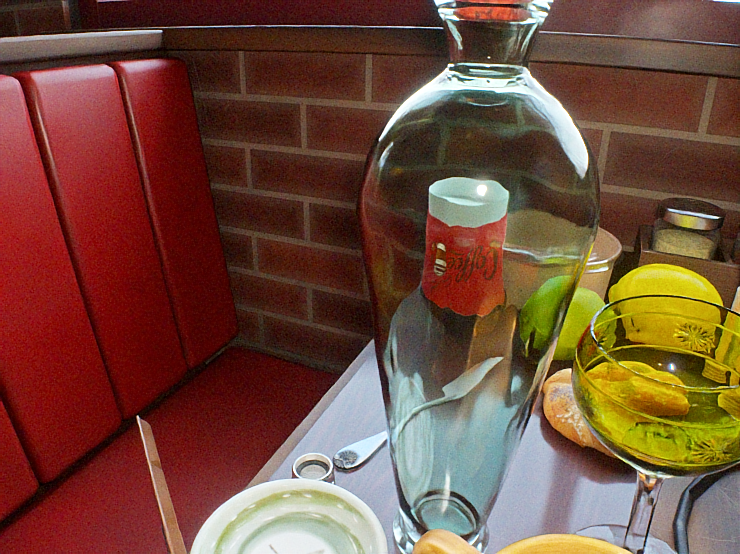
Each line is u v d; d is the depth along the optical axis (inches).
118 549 23.76
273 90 31.83
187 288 34.24
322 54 29.73
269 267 37.13
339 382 16.76
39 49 24.74
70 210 26.29
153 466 5.51
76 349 27.11
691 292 17.09
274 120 32.58
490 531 11.74
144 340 31.27
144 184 30.82
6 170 23.08
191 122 33.39
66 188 25.94
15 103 23.15
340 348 37.30
